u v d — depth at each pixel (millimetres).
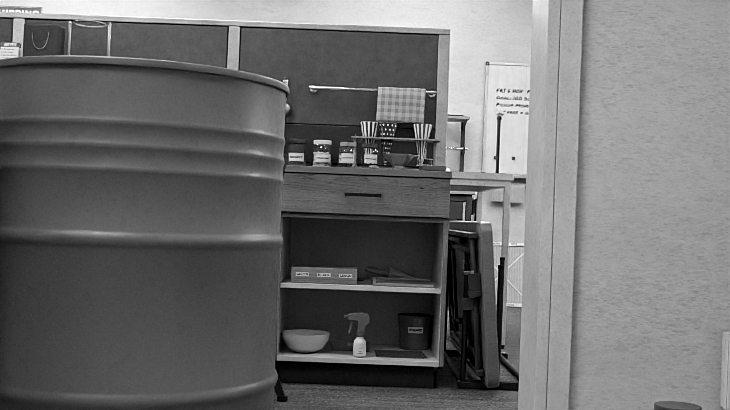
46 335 1598
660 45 1488
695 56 1488
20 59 1626
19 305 1619
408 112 3945
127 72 1599
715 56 1488
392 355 3653
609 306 1482
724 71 1488
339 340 3996
